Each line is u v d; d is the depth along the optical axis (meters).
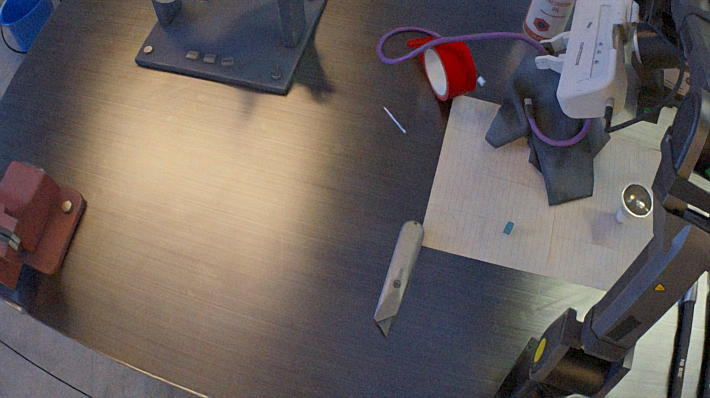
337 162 0.770
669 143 0.364
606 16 0.652
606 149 0.781
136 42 0.867
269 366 0.653
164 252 0.713
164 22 0.855
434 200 0.745
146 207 0.741
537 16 0.818
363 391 0.640
